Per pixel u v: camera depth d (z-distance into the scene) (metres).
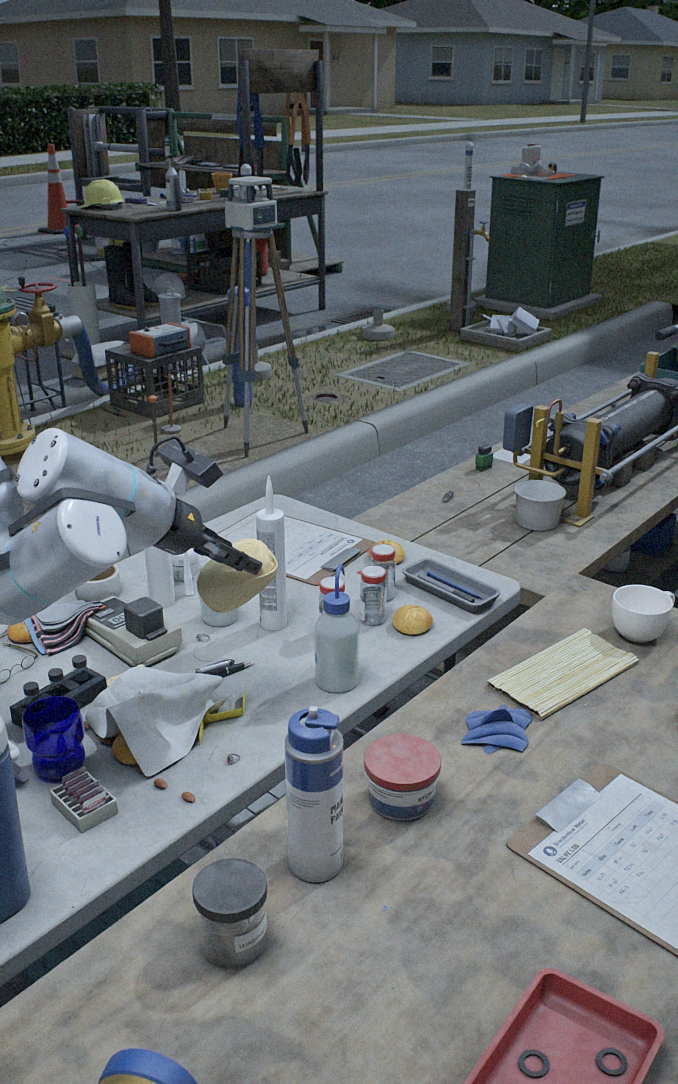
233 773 1.423
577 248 6.473
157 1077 0.822
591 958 1.056
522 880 1.161
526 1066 0.934
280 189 6.832
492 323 5.822
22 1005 0.994
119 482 1.236
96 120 9.585
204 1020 0.984
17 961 1.135
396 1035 0.970
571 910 1.118
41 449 1.199
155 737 1.442
